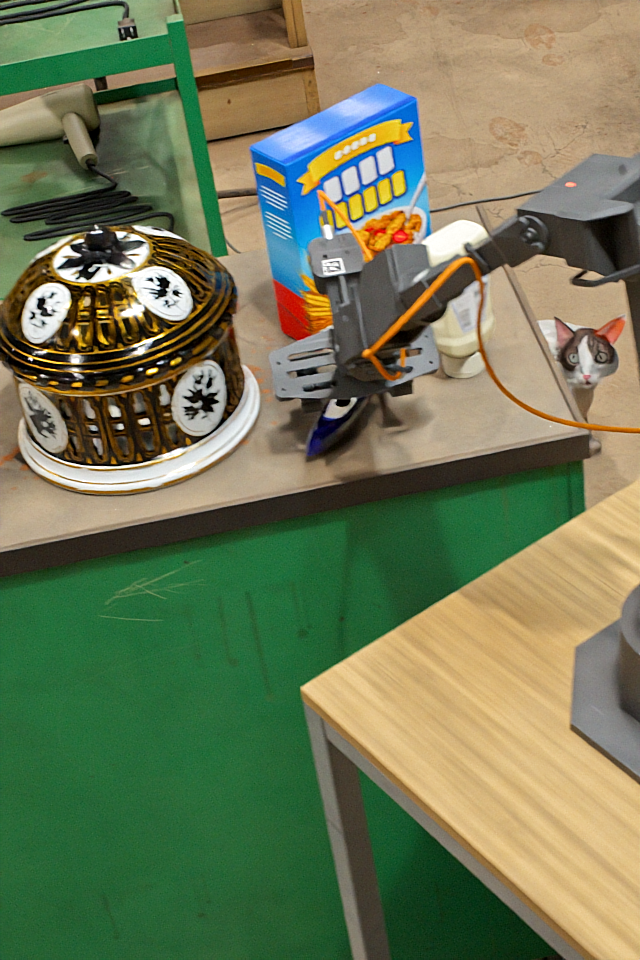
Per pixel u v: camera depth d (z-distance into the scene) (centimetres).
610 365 270.0
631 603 136.2
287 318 175.6
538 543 155.9
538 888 126.0
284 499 156.7
